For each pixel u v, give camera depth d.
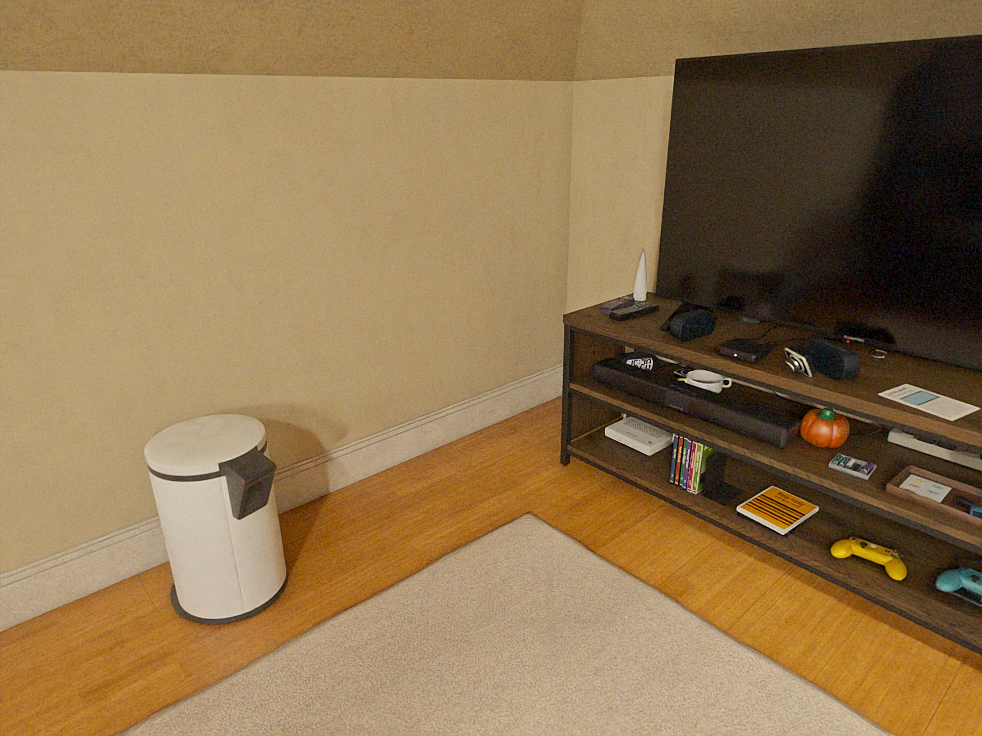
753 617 1.497
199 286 1.597
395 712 1.271
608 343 2.123
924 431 1.288
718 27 1.701
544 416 2.496
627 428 2.131
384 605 1.541
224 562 1.453
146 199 1.466
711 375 1.935
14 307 1.357
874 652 1.395
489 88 2.018
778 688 1.302
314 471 1.958
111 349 1.503
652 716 1.252
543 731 1.227
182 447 1.411
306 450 1.936
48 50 1.245
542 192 2.298
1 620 1.492
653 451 2.024
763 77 1.527
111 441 1.559
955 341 1.373
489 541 1.762
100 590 1.624
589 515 1.884
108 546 1.610
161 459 1.372
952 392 1.383
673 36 1.812
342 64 1.649
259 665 1.380
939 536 1.319
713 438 1.673
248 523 1.459
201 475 1.363
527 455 2.217
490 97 2.030
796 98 1.484
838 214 1.482
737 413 1.666
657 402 1.853
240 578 1.485
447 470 2.135
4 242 1.315
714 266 1.752
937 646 1.408
